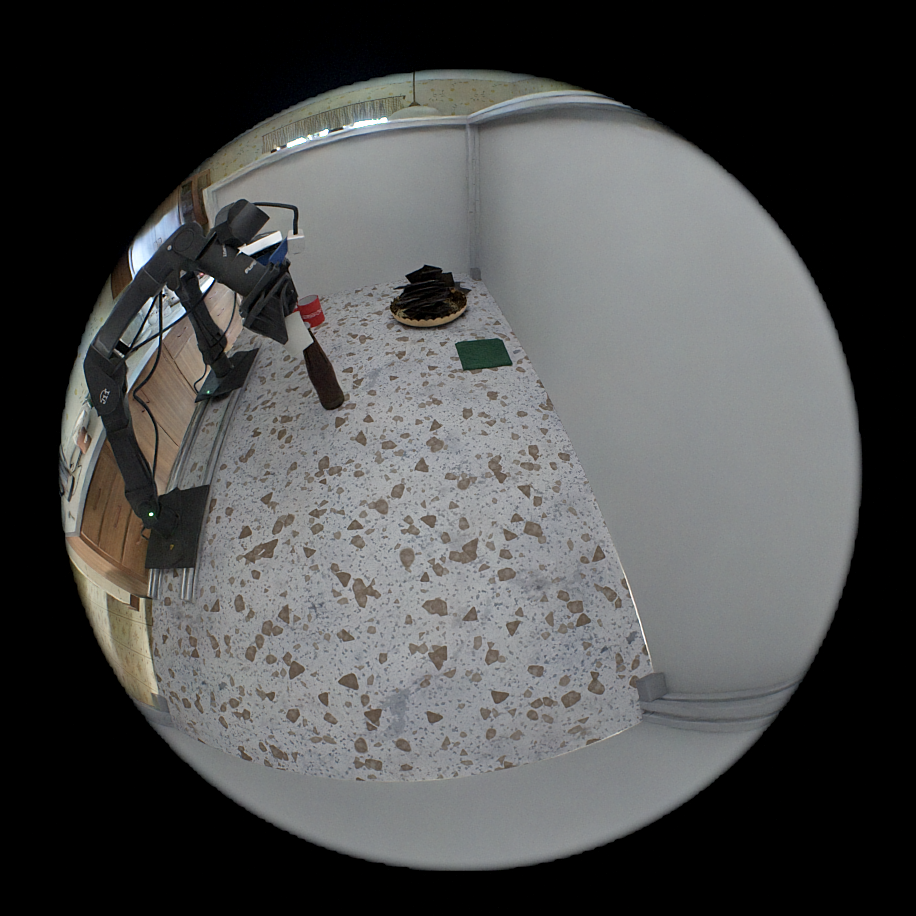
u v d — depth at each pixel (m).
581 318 0.488
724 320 0.208
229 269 0.301
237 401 0.741
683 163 0.138
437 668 0.417
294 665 0.408
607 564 0.498
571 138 0.284
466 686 0.401
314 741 0.336
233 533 0.538
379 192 0.793
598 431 0.520
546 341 0.661
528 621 0.454
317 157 0.604
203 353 0.662
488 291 1.033
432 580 0.495
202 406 0.720
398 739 0.351
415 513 0.563
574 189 0.359
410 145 0.653
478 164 0.728
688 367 0.280
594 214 0.344
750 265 0.146
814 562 0.129
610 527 0.523
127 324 0.220
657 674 0.358
